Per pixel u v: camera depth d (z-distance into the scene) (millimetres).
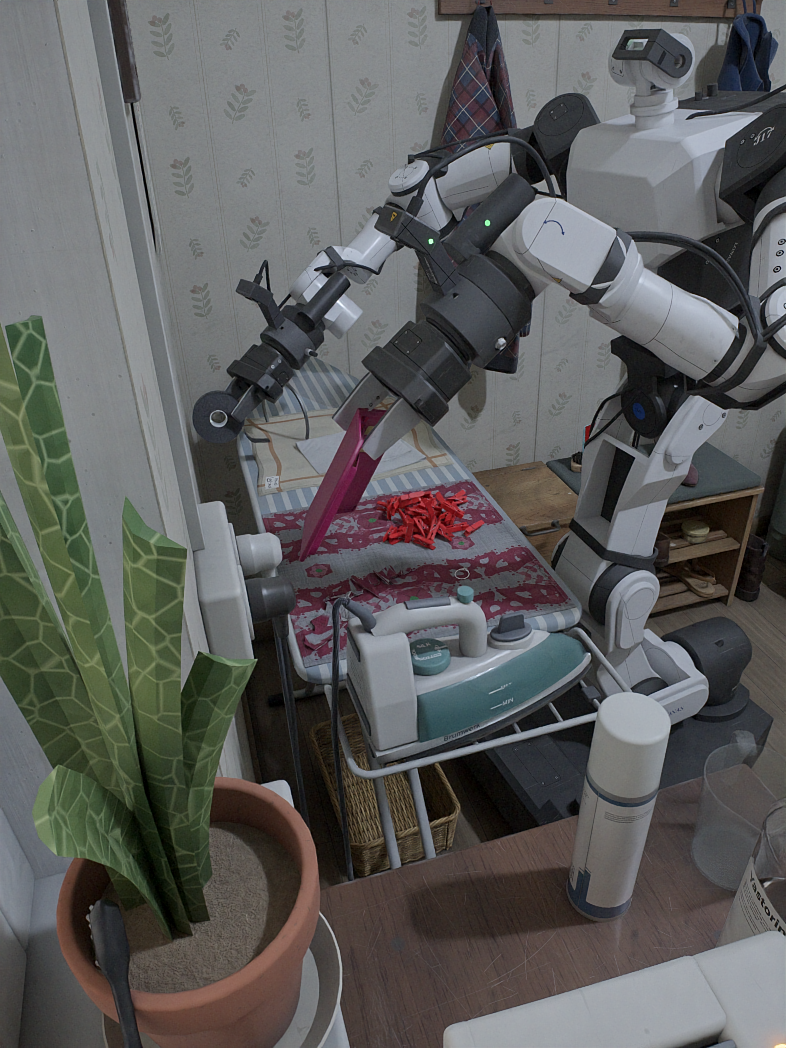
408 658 695
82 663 237
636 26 1660
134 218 472
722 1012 247
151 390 436
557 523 1878
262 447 1331
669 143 915
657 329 711
